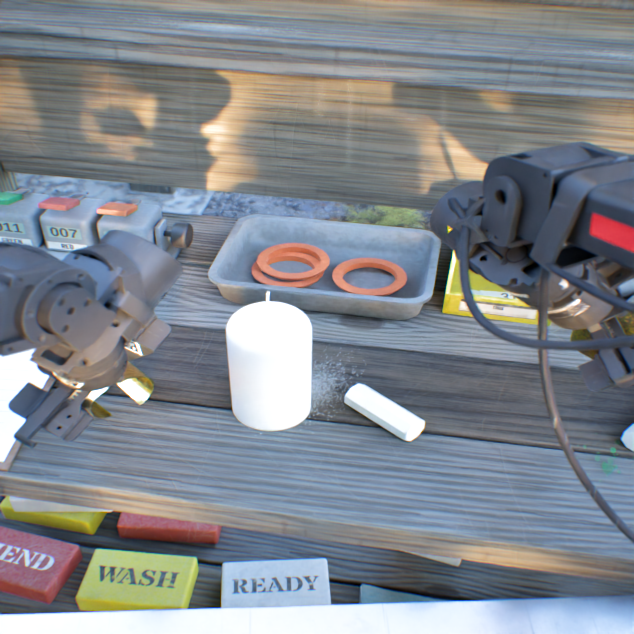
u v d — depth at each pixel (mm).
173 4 957
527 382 827
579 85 835
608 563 666
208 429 767
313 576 1166
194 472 724
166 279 610
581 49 876
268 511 693
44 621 685
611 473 731
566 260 551
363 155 1055
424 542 687
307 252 989
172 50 879
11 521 1279
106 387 678
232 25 921
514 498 706
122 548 1242
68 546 1200
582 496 709
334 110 1018
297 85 1003
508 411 793
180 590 1145
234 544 1251
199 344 867
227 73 1007
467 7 906
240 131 1059
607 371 660
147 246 598
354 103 1007
